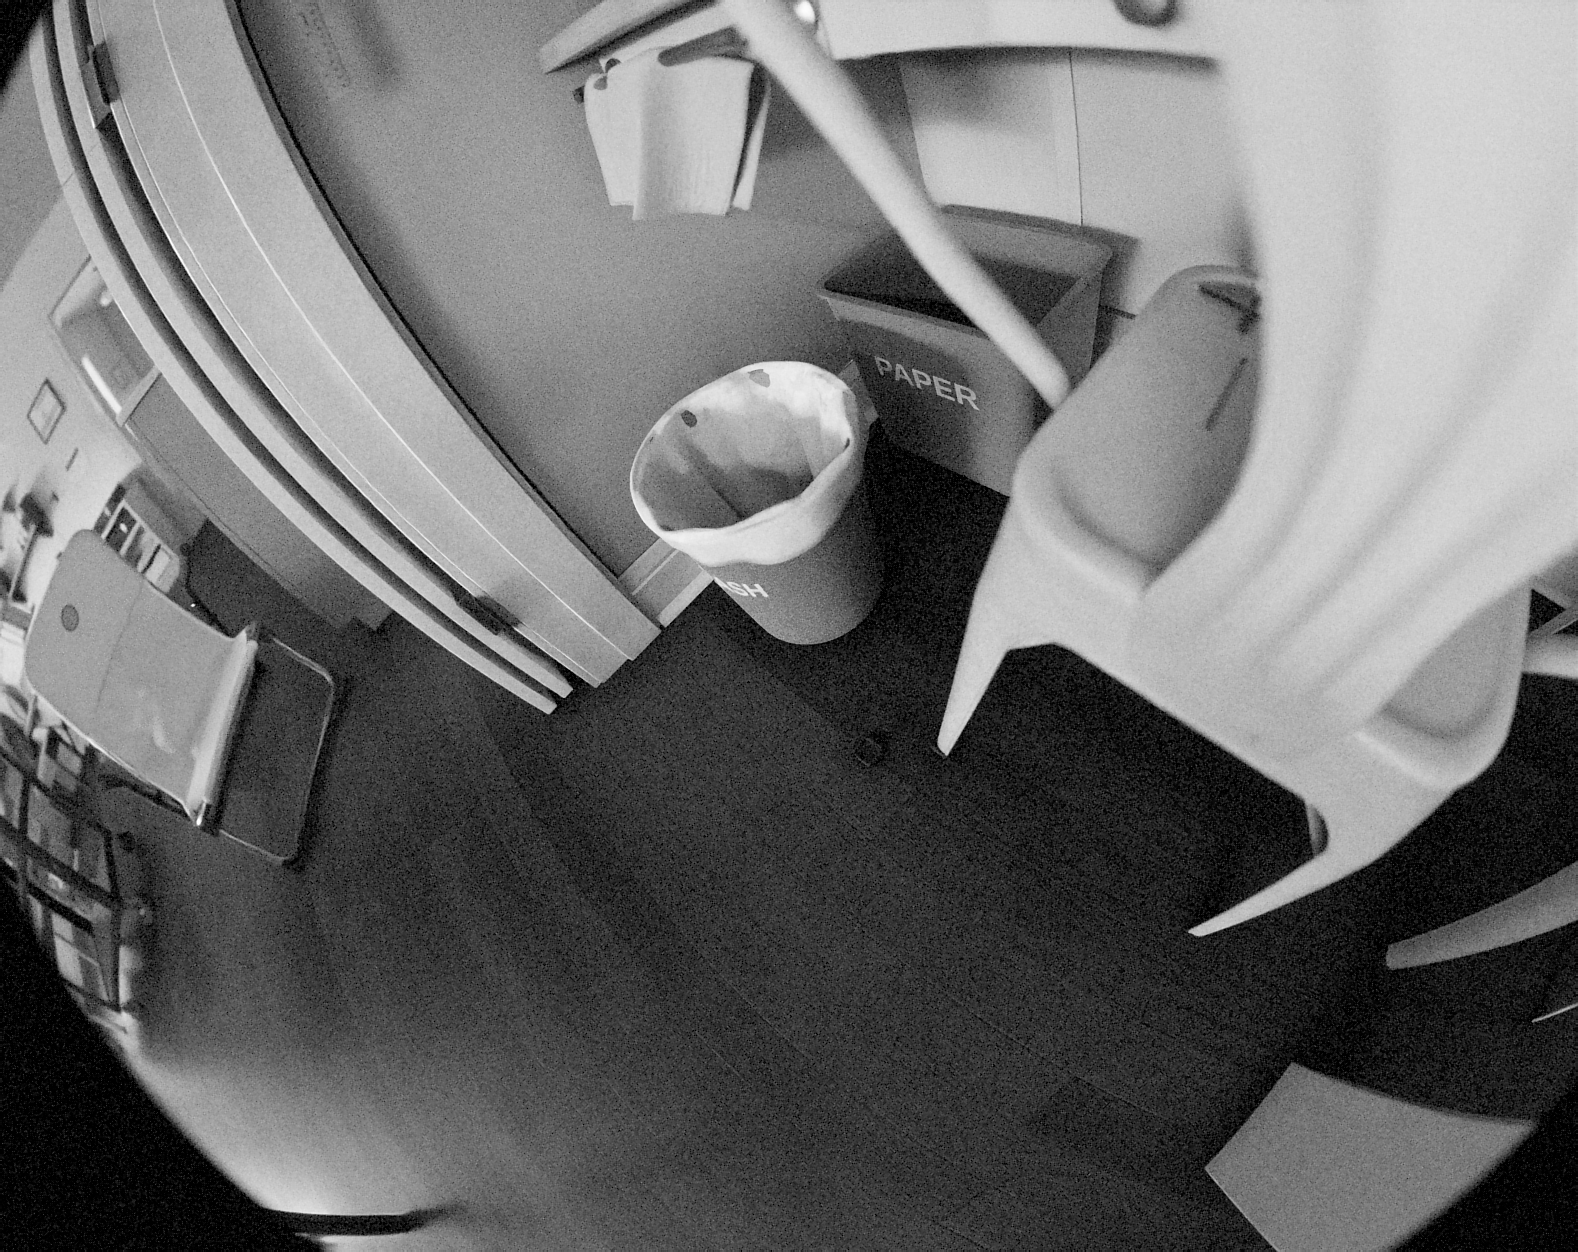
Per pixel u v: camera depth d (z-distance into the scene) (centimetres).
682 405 69.5
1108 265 80.2
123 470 150.9
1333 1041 24.3
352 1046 34.6
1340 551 11.6
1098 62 57.3
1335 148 5.7
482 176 44.2
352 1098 25.8
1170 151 60.0
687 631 83.3
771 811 62.5
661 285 65.8
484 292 49.7
